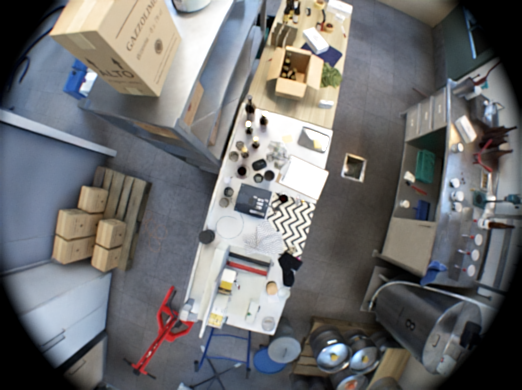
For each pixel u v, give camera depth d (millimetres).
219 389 2053
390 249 1898
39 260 1501
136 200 2109
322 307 2156
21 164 1194
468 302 1066
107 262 1834
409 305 1404
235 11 1006
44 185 1476
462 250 1251
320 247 2214
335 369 1802
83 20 296
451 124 1412
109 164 2286
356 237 2222
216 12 636
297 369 1951
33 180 1344
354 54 2413
